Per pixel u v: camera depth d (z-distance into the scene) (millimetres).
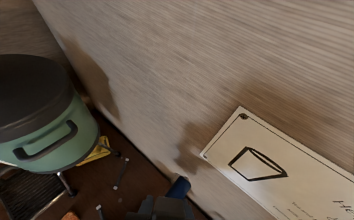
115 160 543
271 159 150
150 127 339
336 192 125
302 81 94
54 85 260
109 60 269
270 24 88
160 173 541
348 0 67
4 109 215
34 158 235
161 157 435
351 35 72
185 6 115
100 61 300
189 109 195
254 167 176
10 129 216
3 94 225
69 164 372
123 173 520
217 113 164
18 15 344
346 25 71
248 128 145
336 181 119
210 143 208
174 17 127
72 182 480
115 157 550
